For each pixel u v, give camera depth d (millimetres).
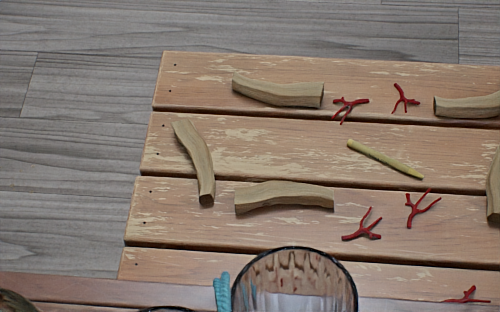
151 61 1814
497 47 1792
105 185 1667
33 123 1748
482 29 1818
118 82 1790
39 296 645
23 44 1853
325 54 1803
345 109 1124
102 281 649
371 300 632
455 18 1836
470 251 1015
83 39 1852
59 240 1612
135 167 1685
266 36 1834
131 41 1844
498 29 1816
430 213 1042
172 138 1113
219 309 609
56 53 1836
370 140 1098
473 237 1023
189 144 1085
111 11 1888
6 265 1591
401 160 1081
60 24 1876
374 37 1820
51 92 1785
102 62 1819
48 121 1749
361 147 1084
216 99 1141
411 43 1808
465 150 1085
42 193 1665
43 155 1708
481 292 988
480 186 1058
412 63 1156
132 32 1856
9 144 1725
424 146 1090
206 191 1049
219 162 1092
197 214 1055
